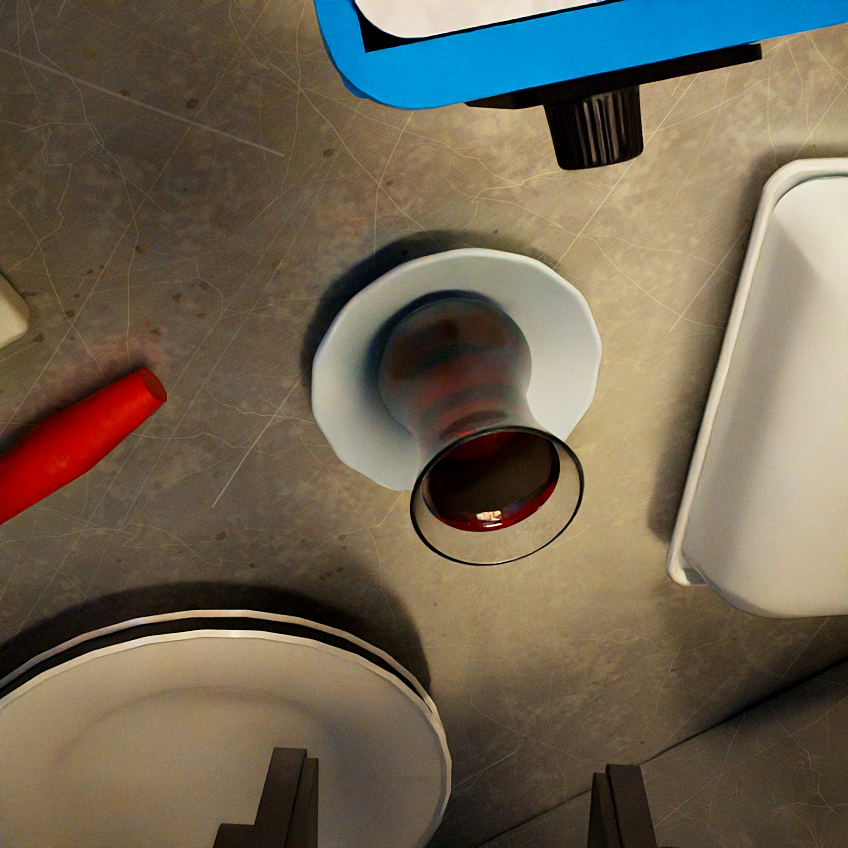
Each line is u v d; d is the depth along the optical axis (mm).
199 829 579
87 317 437
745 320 467
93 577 503
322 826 588
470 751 604
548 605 556
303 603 531
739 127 437
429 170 427
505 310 460
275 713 544
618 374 490
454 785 617
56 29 380
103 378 452
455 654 564
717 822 590
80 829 565
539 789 630
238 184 418
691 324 482
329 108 408
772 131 440
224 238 428
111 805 560
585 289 465
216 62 394
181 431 471
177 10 382
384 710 534
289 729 551
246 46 392
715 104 431
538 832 633
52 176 406
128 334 443
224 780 563
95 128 399
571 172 436
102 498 482
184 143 407
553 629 566
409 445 481
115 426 441
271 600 527
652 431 509
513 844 636
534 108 420
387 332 457
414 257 445
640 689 599
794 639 597
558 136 203
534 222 445
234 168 415
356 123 413
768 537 480
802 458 457
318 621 538
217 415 469
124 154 406
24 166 402
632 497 528
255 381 463
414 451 482
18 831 542
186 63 392
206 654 498
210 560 509
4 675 526
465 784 618
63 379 449
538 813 641
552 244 451
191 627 502
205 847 587
